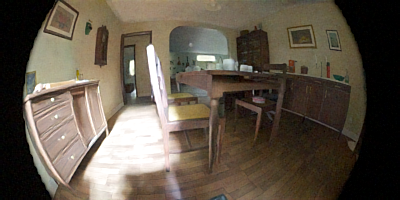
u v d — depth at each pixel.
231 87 0.626
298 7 0.926
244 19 2.572
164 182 0.662
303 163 0.576
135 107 2.623
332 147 0.488
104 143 1.027
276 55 2.089
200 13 2.478
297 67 1.595
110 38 1.744
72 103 0.547
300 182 0.409
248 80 1.131
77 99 0.630
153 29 2.629
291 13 1.200
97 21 1.015
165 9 2.121
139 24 2.445
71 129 0.477
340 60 0.485
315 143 0.741
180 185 0.646
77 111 0.620
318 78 0.924
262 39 2.117
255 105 0.992
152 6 1.861
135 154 0.947
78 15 0.467
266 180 0.581
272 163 0.736
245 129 1.431
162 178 0.700
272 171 0.648
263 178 0.609
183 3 1.928
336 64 0.614
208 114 0.799
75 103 0.596
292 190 0.386
